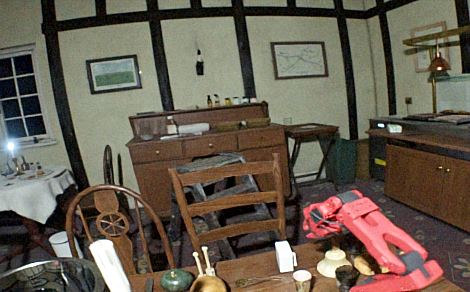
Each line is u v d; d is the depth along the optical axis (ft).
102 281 1.487
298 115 9.600
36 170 6.751
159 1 7.801
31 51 7.495
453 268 4.066
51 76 7.546
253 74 8.918
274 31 8.795
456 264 4.153
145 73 8.208
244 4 8.386
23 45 7.257
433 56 6.754
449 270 4.040
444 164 5.263
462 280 3.717
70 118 7.940
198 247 3.146
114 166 8.577
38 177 5.722
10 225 7.818
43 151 7.961
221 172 3.224
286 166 8.066
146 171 7.205
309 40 9.123
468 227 4.747
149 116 8.366
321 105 9.720
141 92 8.303
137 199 3.045
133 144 6.971
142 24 7.856
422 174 5.936
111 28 7.674
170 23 8.035
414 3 7.115
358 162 9.568
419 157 5.971
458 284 3.650
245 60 8.762
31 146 7.724
